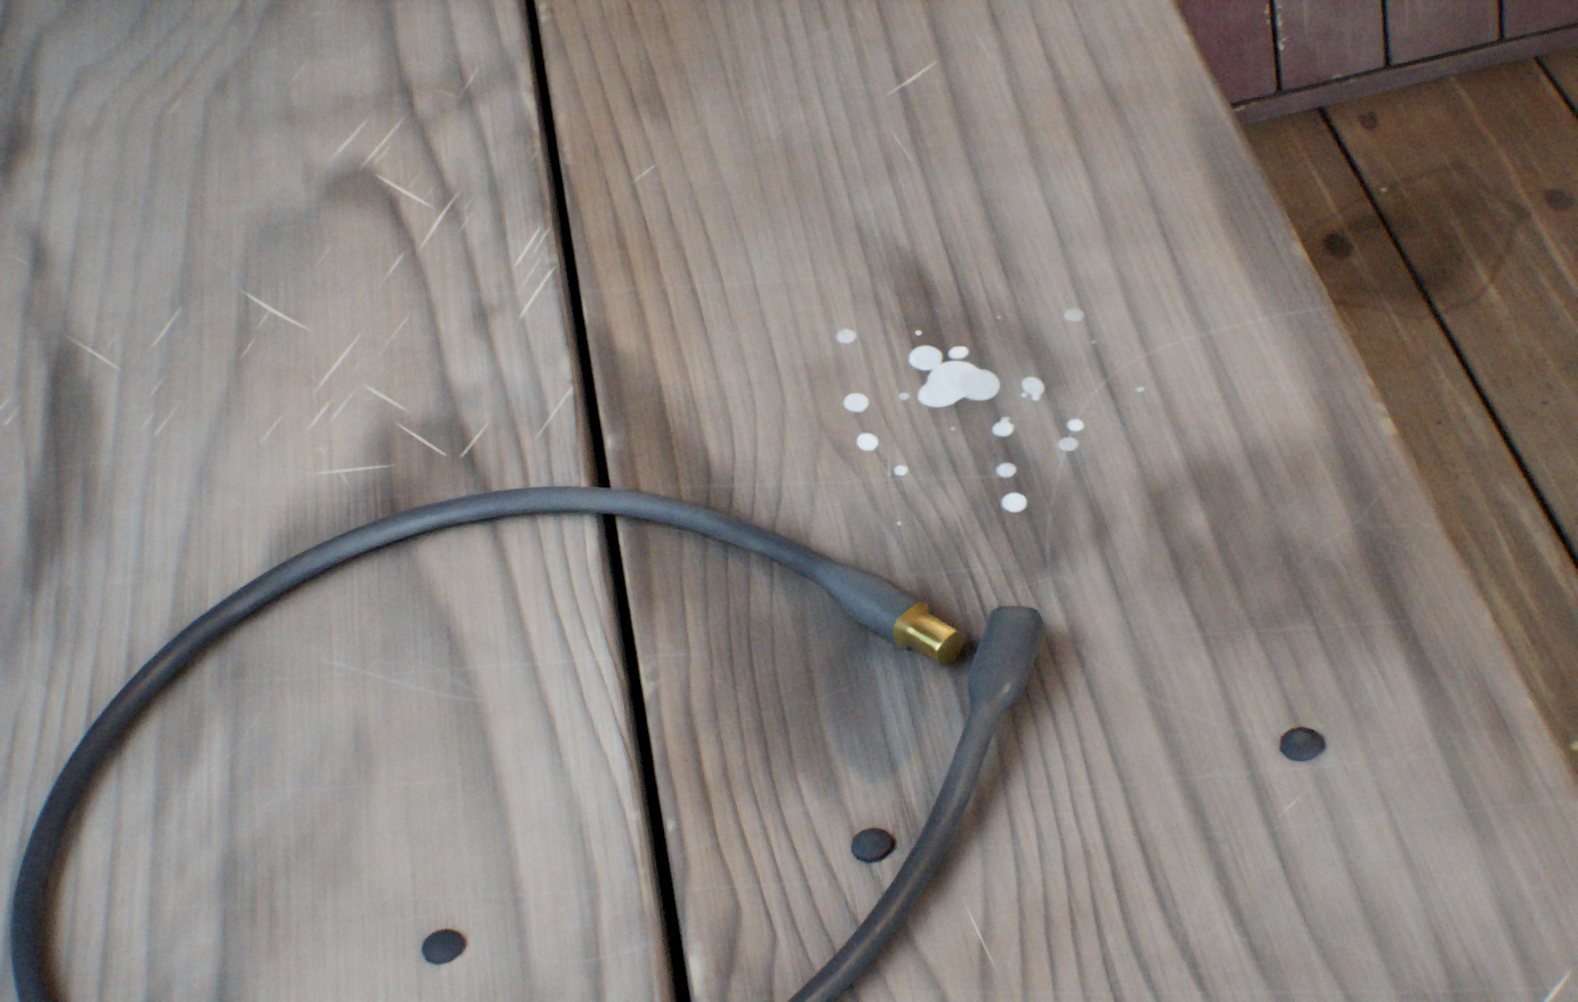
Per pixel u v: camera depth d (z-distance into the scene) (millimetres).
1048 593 630
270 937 592
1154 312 700
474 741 626
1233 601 617
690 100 814
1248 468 650
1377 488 637
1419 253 2171
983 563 641
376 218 796
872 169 770
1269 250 711
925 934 561
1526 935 535
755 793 599
